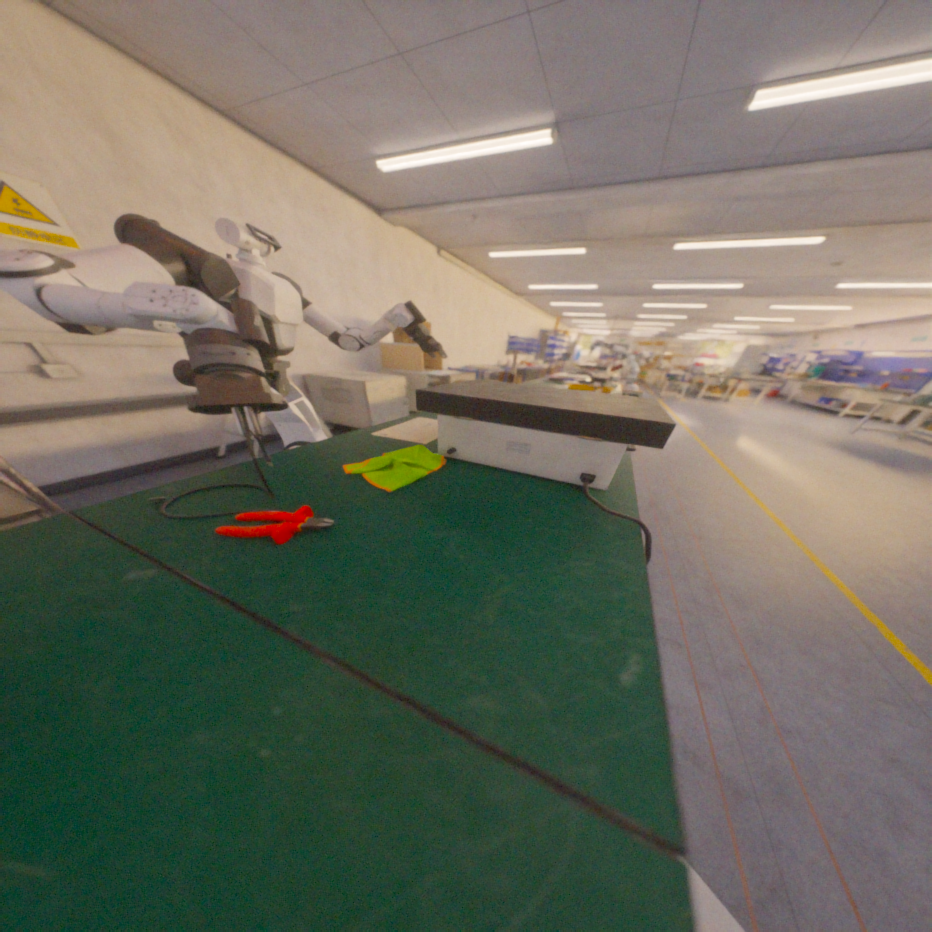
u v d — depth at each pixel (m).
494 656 0.281
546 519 0.517
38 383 1.389
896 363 6.132
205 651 0.268
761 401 7.886
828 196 2.018
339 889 0.157
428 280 3.659
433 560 0.400
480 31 1.118
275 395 0.451
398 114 1.555
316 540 0.423
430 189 2.288
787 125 1.452
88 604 0.305
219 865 0.162
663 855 0.175
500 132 1.633
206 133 1.609
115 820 0.174
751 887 0.525
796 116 1.397
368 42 1.189
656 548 1.448
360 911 0.151
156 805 0.180
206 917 0.147
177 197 1.589
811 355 8.906
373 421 2.552
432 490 0.591
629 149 1.696
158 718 0.220
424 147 1.803
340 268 2.562
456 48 1.188
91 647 0.265
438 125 1.613
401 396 2.798
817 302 5.177
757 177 1.797
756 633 1.025
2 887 0.151
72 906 0.147
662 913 0.157
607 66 1.219
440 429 0.710
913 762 0.711
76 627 0.281
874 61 1.127
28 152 1.193
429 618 0.315
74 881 0.154
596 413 0.541
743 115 1.412
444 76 1.316
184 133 1.540
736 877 0.534
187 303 0.394
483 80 1.322
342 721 0.226
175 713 0.224
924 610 1.178
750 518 1.795
